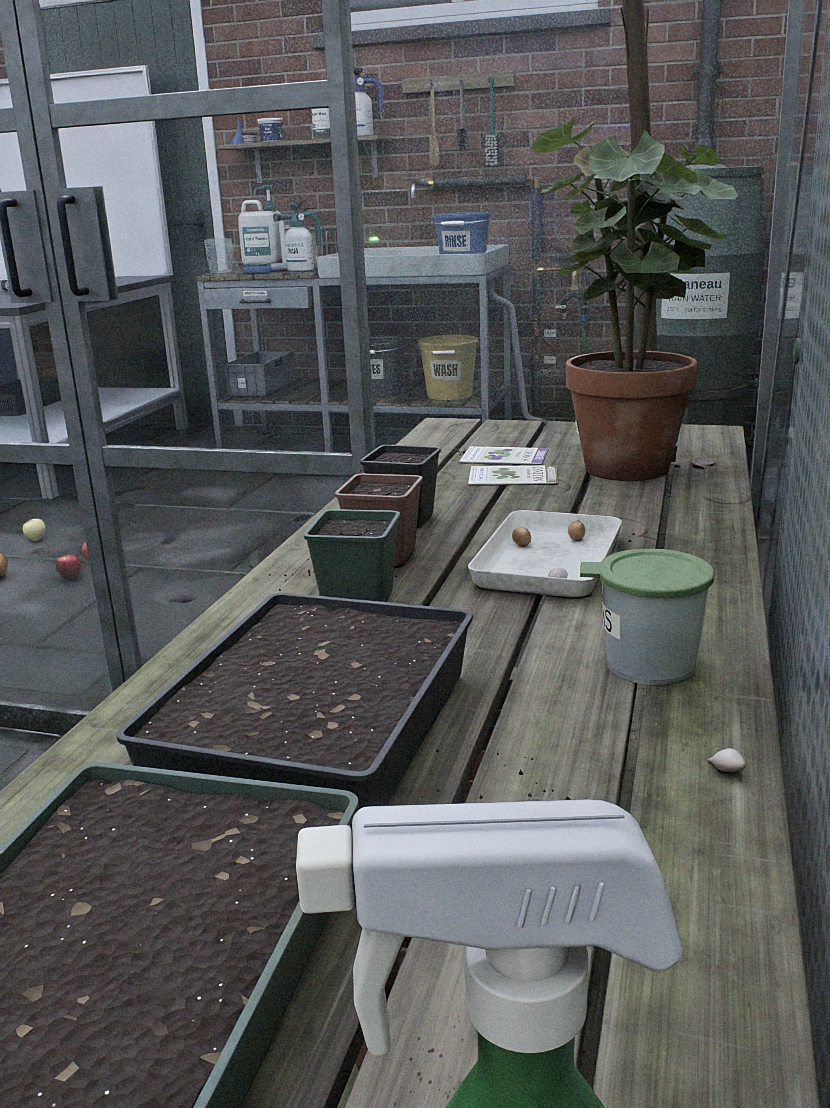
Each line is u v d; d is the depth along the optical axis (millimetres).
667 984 458
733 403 3935
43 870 486
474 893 236
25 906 463
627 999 451
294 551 1027
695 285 3694
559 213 4284
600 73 4038
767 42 3829
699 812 581
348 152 1533
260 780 541
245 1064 399
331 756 571
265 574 970
